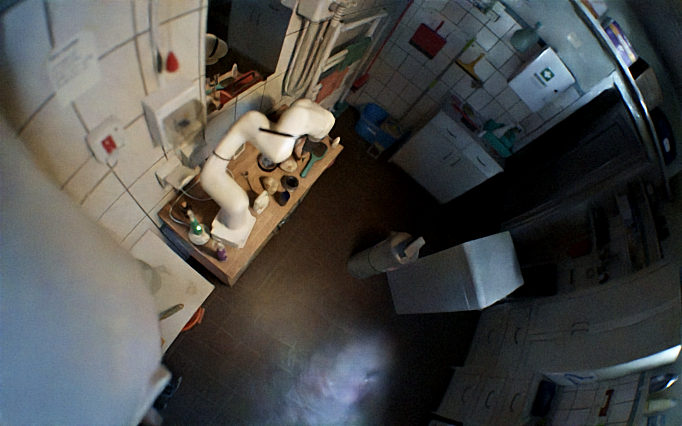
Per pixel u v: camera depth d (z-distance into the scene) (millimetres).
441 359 1863
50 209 123
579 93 1250
